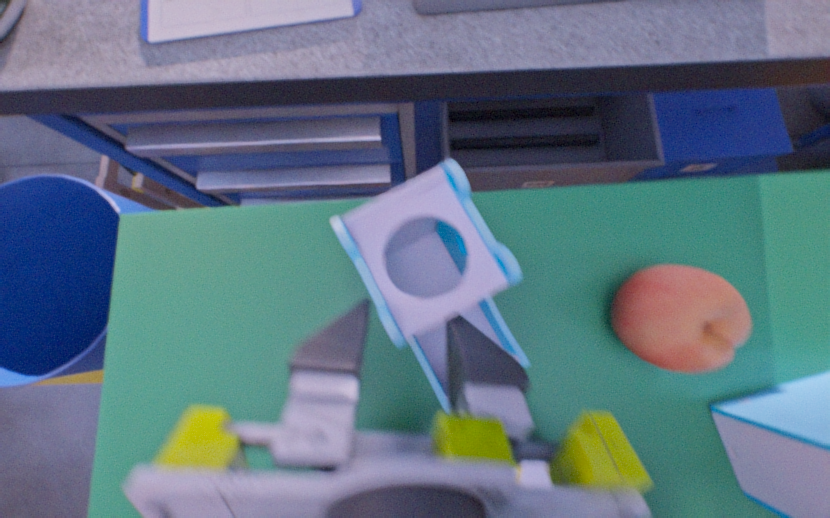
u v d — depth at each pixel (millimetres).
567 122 1088
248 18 313
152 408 271
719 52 301
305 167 561
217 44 313
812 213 290
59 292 810
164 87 312
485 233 163
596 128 1082
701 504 251
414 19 314
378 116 424
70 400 1121
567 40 307
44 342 730
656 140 840
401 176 611
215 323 282
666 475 255
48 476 1079
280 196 694
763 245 286
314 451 96
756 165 1053
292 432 100
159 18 315
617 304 250
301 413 106
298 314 282
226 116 414
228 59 310
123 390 274
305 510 96
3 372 604
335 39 311
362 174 557
